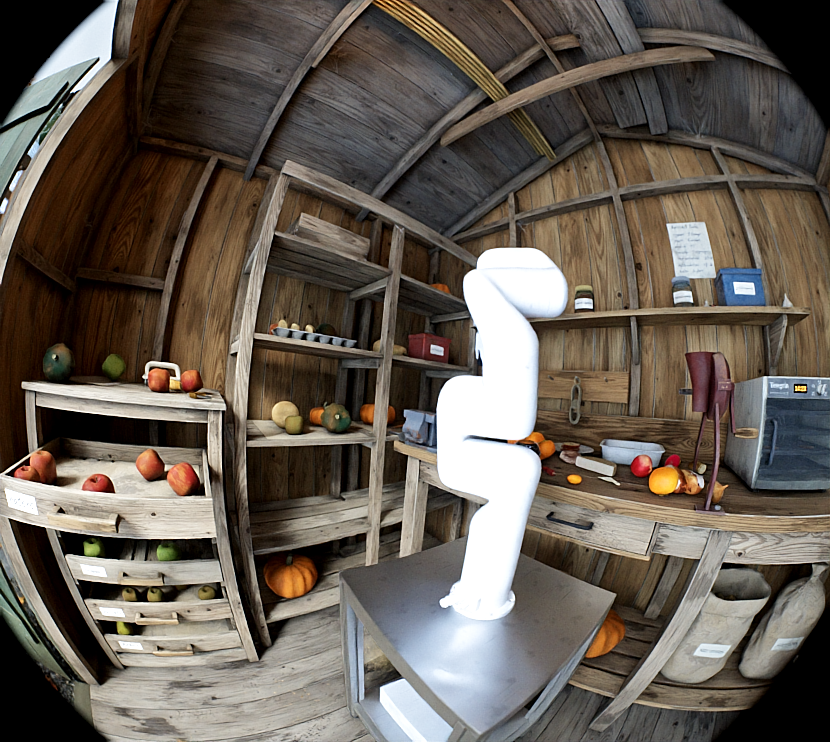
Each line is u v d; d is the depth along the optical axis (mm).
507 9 424
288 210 1162
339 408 997
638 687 244
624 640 492
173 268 793
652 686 240
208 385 969
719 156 471
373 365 1095
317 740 286
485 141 1100
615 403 967
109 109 254
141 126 487
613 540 472
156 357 772
